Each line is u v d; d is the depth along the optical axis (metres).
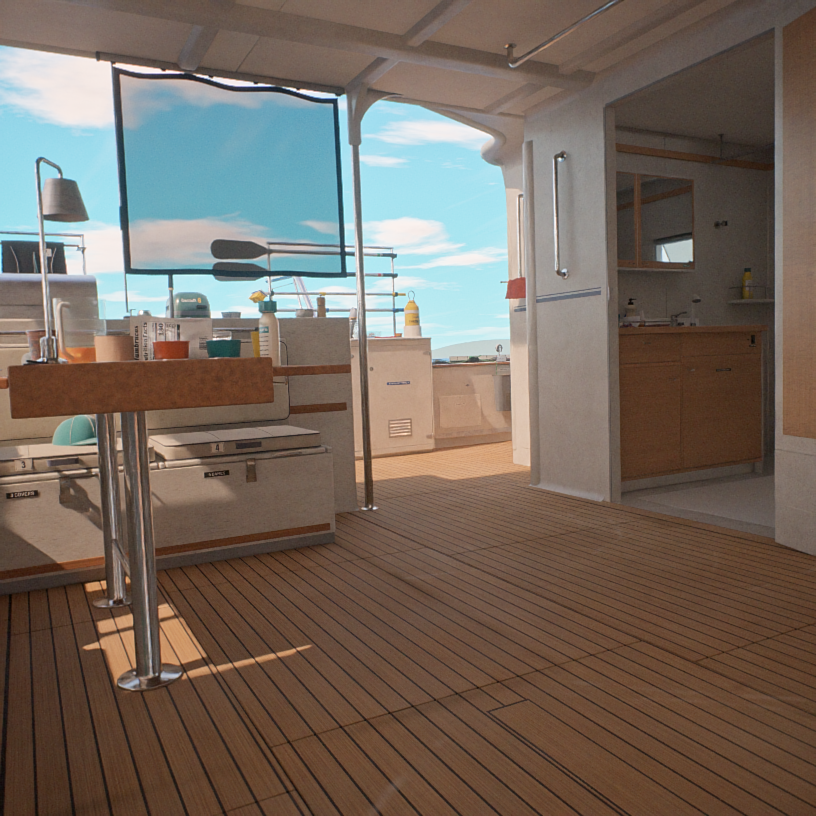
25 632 2.113
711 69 3.448
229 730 1.506
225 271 3.309
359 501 3.866
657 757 1.350
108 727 1.537
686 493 3.753
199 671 1.801
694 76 3.530
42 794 1.303
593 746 1.394
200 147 3.202
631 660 1.773
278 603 2.285
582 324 3.708
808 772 1.285
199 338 1.762
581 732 1.448
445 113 3.895
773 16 2.692
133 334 1.750
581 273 3.690
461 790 1.270
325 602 2.278
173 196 3.177
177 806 1.253
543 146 3.887
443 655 1.843
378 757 1.384
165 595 2.405
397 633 2.001
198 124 3.193
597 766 1.326
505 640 1.925
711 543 2.795
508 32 2.971
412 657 1.838
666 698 1.575
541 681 1.678
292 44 3.009
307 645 1.940
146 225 3.162
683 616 2.050
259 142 3.343
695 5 2.738
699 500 3.571
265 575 2.592
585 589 2.312
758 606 2.107
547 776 1.302
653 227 4.238
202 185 3.213
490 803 1.230
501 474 4.561
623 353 3.736
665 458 3.909
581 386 3.744
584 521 3.230
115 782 1.333
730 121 4.262
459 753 1.388
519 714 1.527
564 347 3.841
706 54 2.956
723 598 2.184
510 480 4.335
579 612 2.119
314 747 1.428
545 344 3.978
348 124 3.518
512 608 2.164
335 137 3.522
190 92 3.167
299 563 2.726
